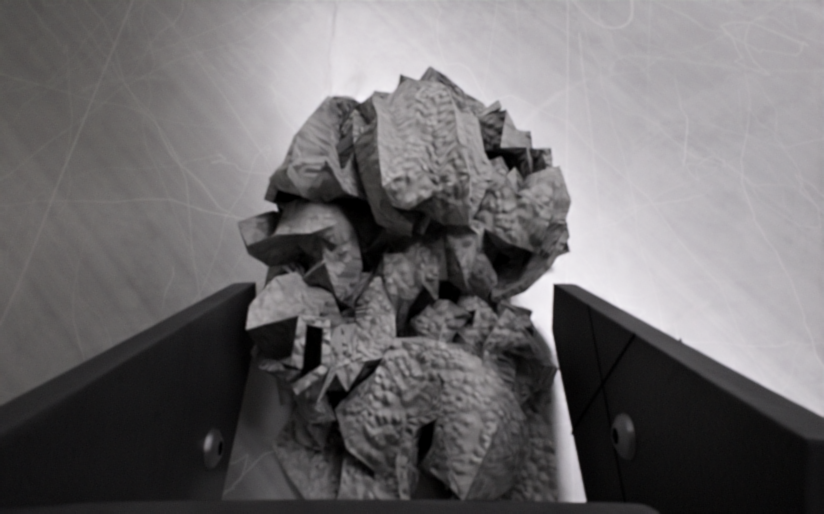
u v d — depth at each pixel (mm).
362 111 121
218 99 150
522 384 114
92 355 125
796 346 127
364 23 160
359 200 130
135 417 66
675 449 65
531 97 151
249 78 152
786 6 161
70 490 54
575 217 138
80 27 157
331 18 160
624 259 134
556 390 122
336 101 125
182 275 132
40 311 128
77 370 61
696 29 159
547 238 115
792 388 123
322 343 98
